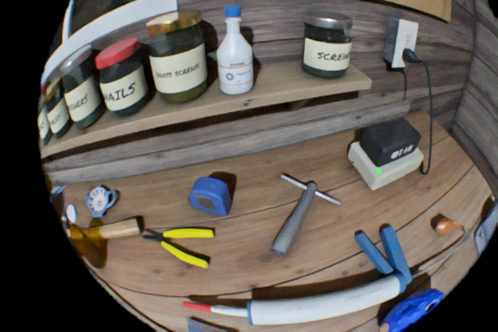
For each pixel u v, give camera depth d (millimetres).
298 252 330
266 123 488
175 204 392
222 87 316
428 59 550
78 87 207
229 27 273
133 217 348
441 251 277
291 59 419
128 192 396
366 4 392
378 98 564
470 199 360
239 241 344
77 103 215
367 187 436
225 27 343
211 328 183
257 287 275
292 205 408
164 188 420
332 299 219
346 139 555
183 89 280
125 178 425
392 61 452
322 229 365
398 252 282
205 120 433
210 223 368
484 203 329
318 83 348
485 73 588
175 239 331
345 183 449
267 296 261
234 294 260
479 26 521
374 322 190
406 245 315
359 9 395
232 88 309
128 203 373
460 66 648
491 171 590
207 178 366
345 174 467
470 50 626
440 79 632
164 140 424
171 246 304
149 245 307
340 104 528
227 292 262
